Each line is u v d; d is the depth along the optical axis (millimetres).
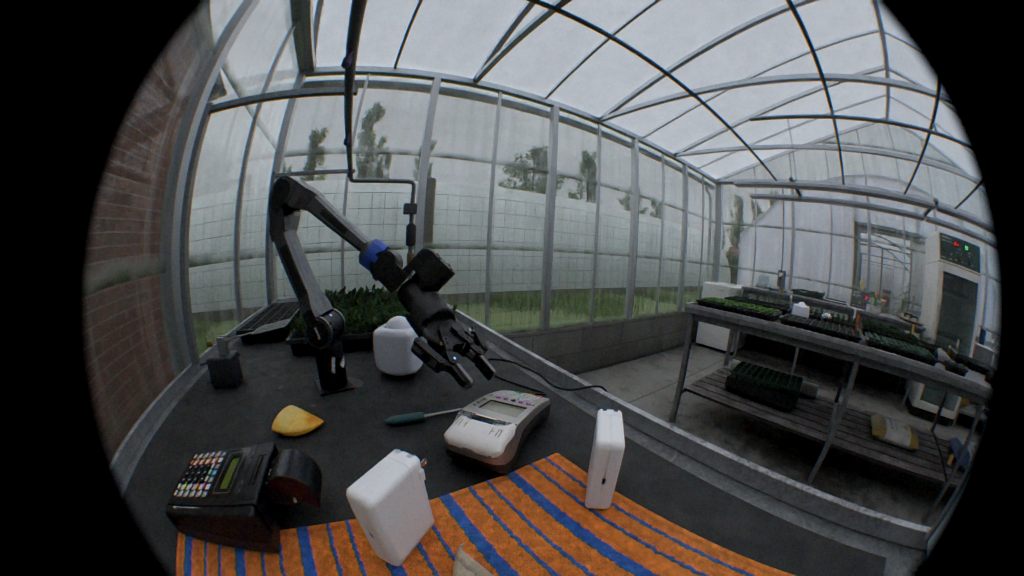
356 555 176
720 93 1868
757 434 1603
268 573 100
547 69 1742
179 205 289
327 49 1000
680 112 2270
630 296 2961
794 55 1104
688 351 1797
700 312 1673
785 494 241
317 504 196
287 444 306
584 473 350
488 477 340
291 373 529
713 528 233
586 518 271
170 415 200
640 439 438
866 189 807
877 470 775
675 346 3636
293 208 443
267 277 1060
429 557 200
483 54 1507
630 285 2940
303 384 495
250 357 555
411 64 1436
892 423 756
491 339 927
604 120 2360
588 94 2065
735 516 242
